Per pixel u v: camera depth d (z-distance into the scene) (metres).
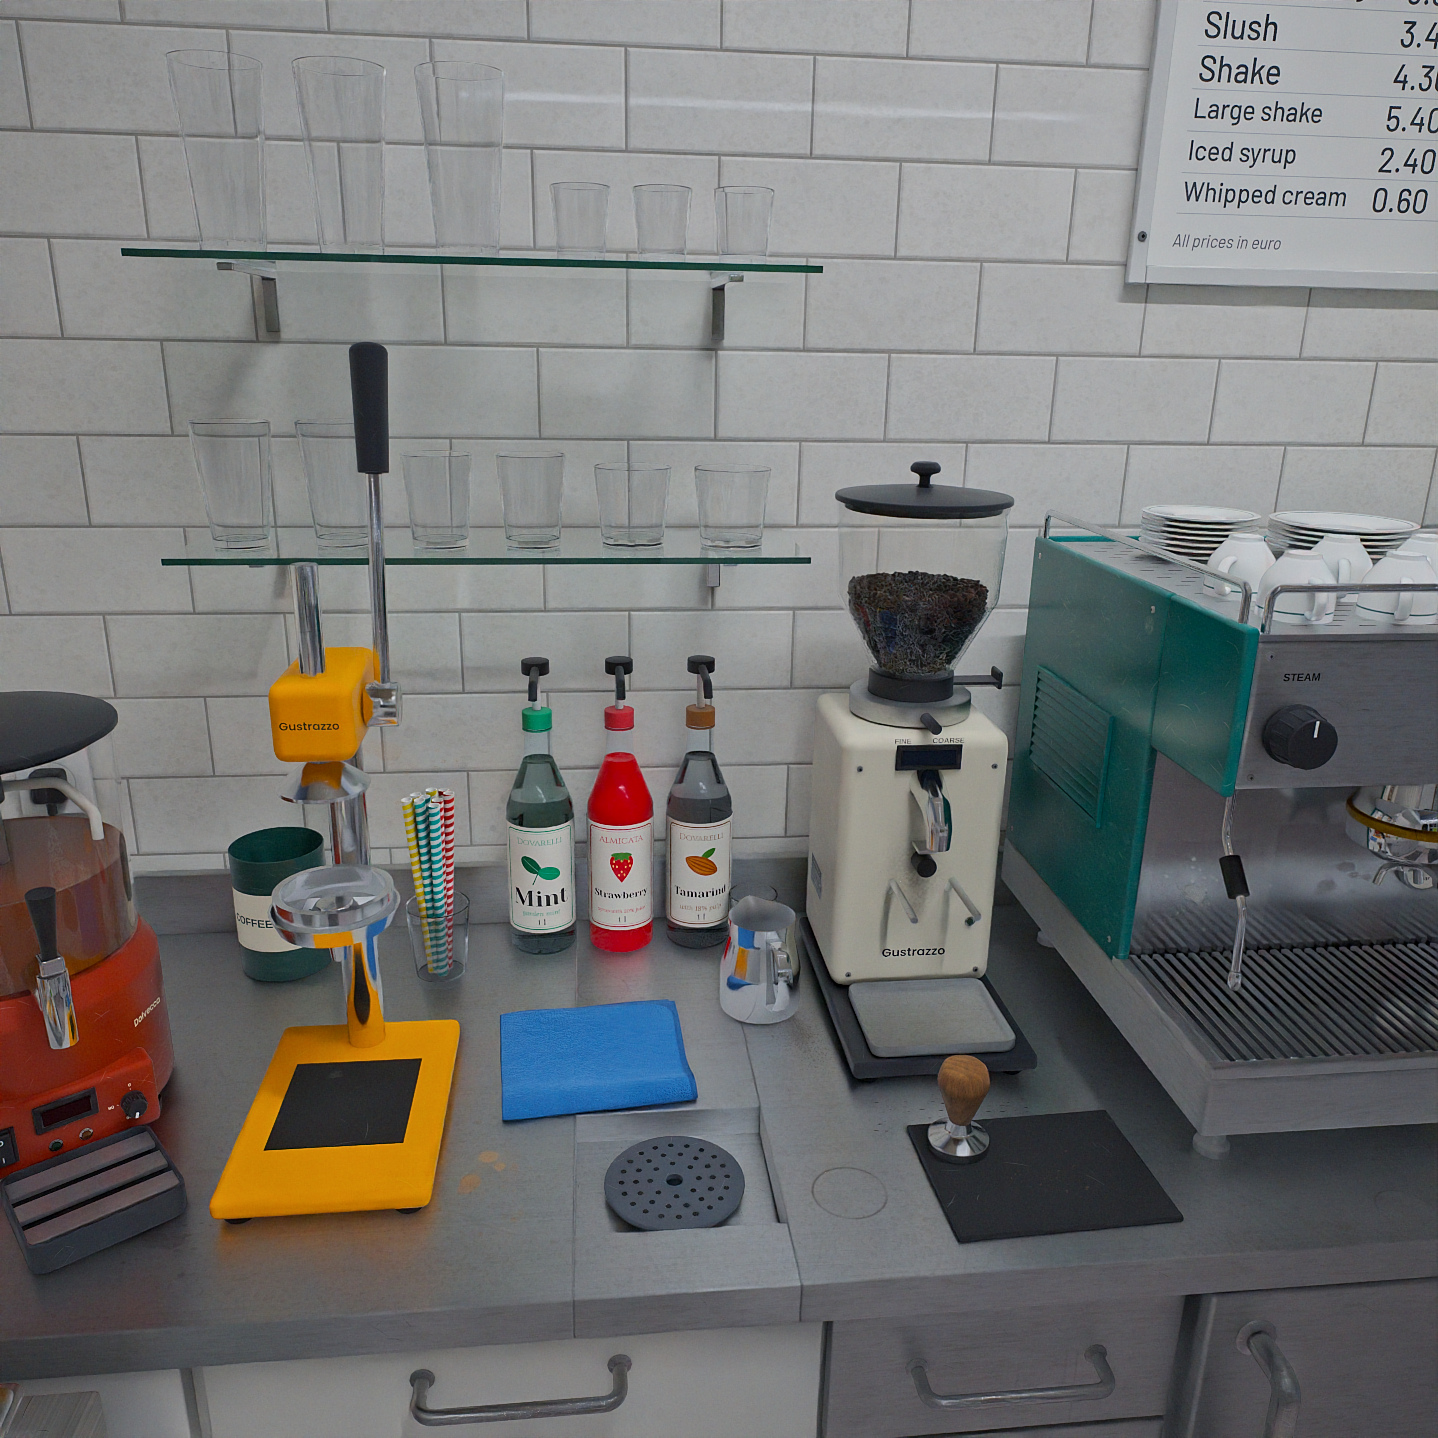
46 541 1.317
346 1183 0.994
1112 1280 0.967
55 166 1.206
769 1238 0.980
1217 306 1.377
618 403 1.338
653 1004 1.308
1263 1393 1.033
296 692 0.968
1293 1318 1.009
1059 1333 1.019
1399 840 1.053
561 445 1.345
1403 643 0.957
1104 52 1.280
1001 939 1.481
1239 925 1.030
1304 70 1.300
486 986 1.353
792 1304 0.939
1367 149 1.333
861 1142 1.100
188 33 1.183
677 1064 1.200
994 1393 0.982
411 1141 1.048
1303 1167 1.077
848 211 1.301
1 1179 1.033
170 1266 0.940
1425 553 1.082
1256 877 1.179
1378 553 1.271
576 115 1.243
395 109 1.223
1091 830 1.233
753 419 1.360
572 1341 0.964
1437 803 1.040
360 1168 1.013
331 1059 1.164
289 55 1.198
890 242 1.316
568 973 1.384
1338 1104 1.025
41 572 1.327
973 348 1.362
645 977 1.378
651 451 1.358
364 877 1.098
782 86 1.256
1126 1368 1.040
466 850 1.485
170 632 1.362
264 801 1.437
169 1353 0.889
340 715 0.977
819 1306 0.942
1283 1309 1.005
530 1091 1.140
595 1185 1.082
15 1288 0.916
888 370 1.359
